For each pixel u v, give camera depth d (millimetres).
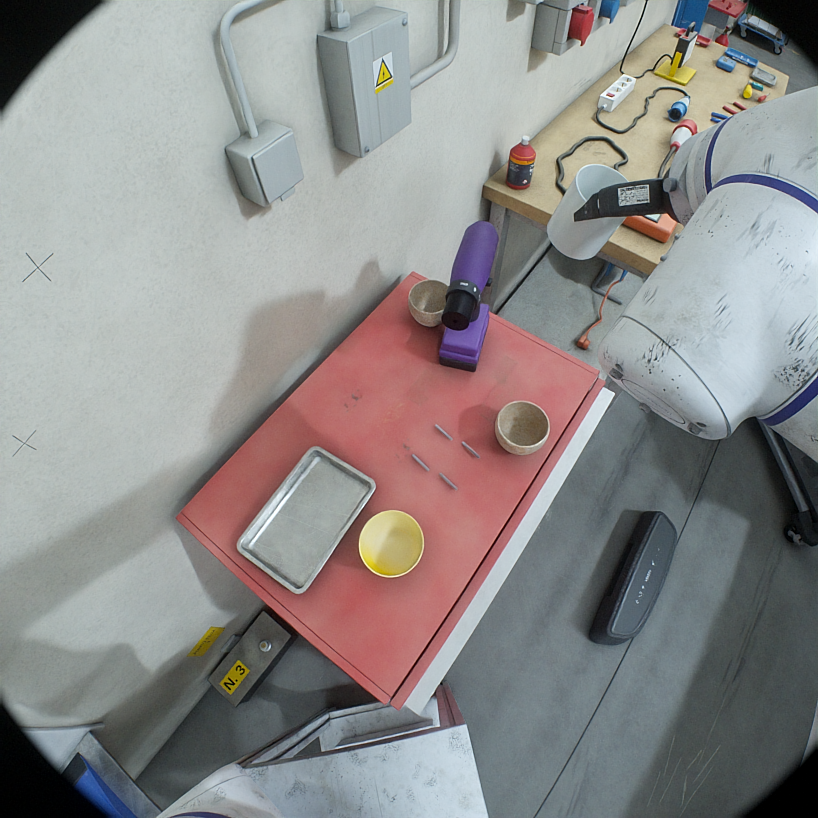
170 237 504
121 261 467
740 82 1474
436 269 1169
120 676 878
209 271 579
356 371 862
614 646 1417
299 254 710
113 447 589
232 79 443
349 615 659
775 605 1453
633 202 403
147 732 1128
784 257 223
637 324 261
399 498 743
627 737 1285
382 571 664
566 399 829
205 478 807
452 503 739
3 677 569
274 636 1343
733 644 1401
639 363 251
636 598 1384
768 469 1697
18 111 298
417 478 760
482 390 840
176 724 1280
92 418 536
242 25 426
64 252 407
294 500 740
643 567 1429
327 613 660
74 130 353
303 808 582
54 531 563
